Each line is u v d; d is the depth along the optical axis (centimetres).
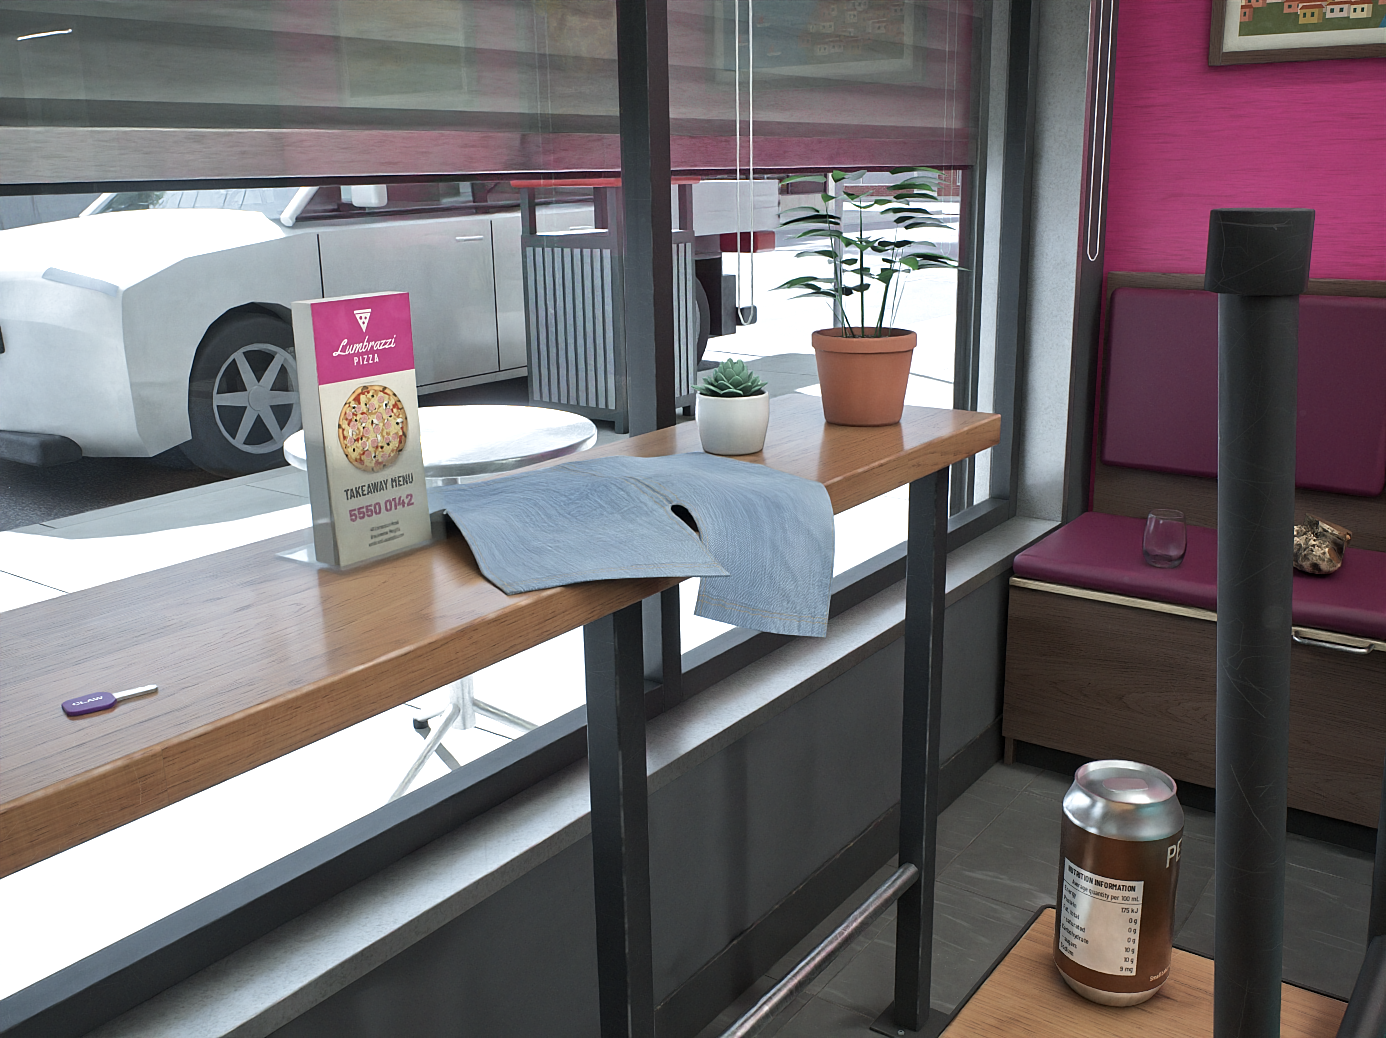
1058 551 254.9
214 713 76.6
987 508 276.4
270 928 133.6
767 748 192.0
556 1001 158.7
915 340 156.5
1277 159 256.4
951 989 195.3
